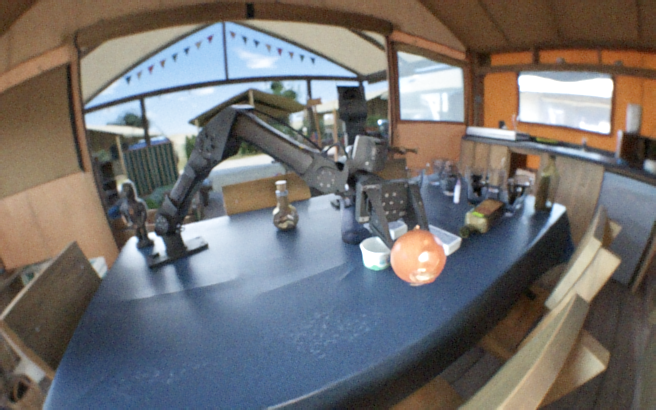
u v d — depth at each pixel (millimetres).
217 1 1158
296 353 303
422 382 397
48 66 808
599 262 292
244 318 373
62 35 782
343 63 4455
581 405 413
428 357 346
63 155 1071
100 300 382
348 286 443
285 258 556
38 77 781
